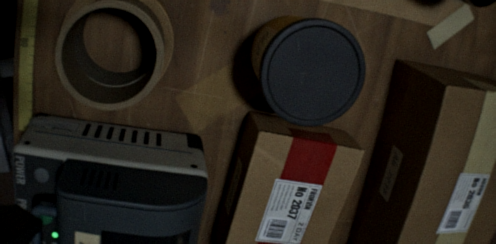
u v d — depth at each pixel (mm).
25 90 394
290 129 418
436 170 391
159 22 344
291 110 362
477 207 425
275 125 419
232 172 462
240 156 442
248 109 446
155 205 301
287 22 368
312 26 337
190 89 427
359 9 425
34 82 393
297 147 406
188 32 405
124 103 322
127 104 323
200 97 432
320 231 450
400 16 434
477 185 411
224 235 446
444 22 446
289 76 351
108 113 421
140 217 301
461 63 471
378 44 443
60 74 304
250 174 408
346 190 436
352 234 525
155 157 369
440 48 458
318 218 443
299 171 416
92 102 317
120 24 390
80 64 356
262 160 405
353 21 429
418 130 402
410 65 422
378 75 457
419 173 395
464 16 447
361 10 426
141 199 303
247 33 416
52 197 344
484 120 380
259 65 350
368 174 500
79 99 314
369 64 450
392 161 447
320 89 360
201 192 333
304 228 444
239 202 418
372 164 492
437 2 435
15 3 889
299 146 406
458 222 426
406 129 424
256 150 400
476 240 448
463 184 405
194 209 324
